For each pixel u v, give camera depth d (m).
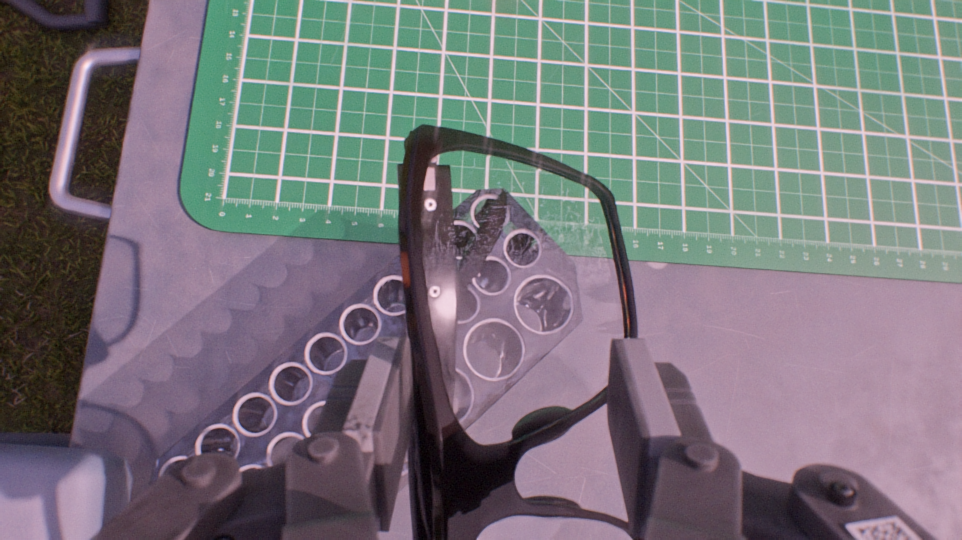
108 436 0.313
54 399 0.881
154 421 0.316
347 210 0.344
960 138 0.382
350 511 0.101
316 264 0.339
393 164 0.352
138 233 0.336
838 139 0.376
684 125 0.370
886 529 0.094
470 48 0.371
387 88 0.362
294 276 0.337
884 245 0.363
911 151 0.378
